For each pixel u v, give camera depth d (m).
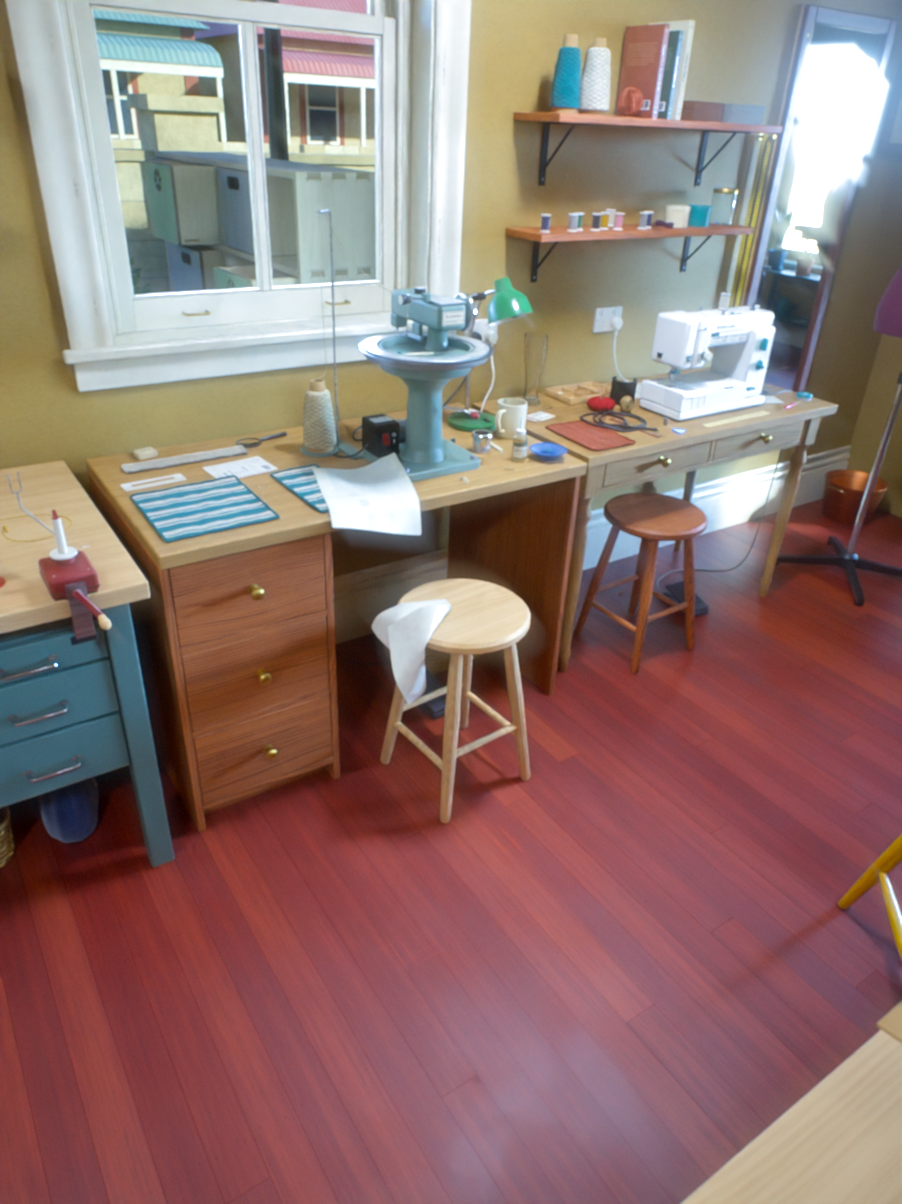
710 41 2.524
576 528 2.385
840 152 3.030
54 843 1.941
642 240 2.718
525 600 2.503
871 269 3.466
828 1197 0.539
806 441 2.797
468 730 2.366
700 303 2.994
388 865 1.924
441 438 2.050
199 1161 1.365
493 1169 1.373
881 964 1.747
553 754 2.290
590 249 2.617
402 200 2.299
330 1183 1.345
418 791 2.141
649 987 1.677
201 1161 1.365
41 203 1.765
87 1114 1.421
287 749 2.029
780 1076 1.529
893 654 2.812
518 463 2.121
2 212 1.734
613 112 2.444
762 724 2.446
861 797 2.190
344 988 1.647
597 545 3.240
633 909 1.844
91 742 1.663
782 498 2.930
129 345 1.969
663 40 2.235
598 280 2.689
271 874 1.887
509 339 2.596
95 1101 1.440
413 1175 1.360
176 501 1.812
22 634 1.521
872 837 2.065
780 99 2.780
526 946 1.749
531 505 2.360
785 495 2.916
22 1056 1.503
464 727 2.367
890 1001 1.672
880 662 2.765
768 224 2.964
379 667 2.620
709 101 2.621
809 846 2.030
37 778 1.598
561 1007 1.631
